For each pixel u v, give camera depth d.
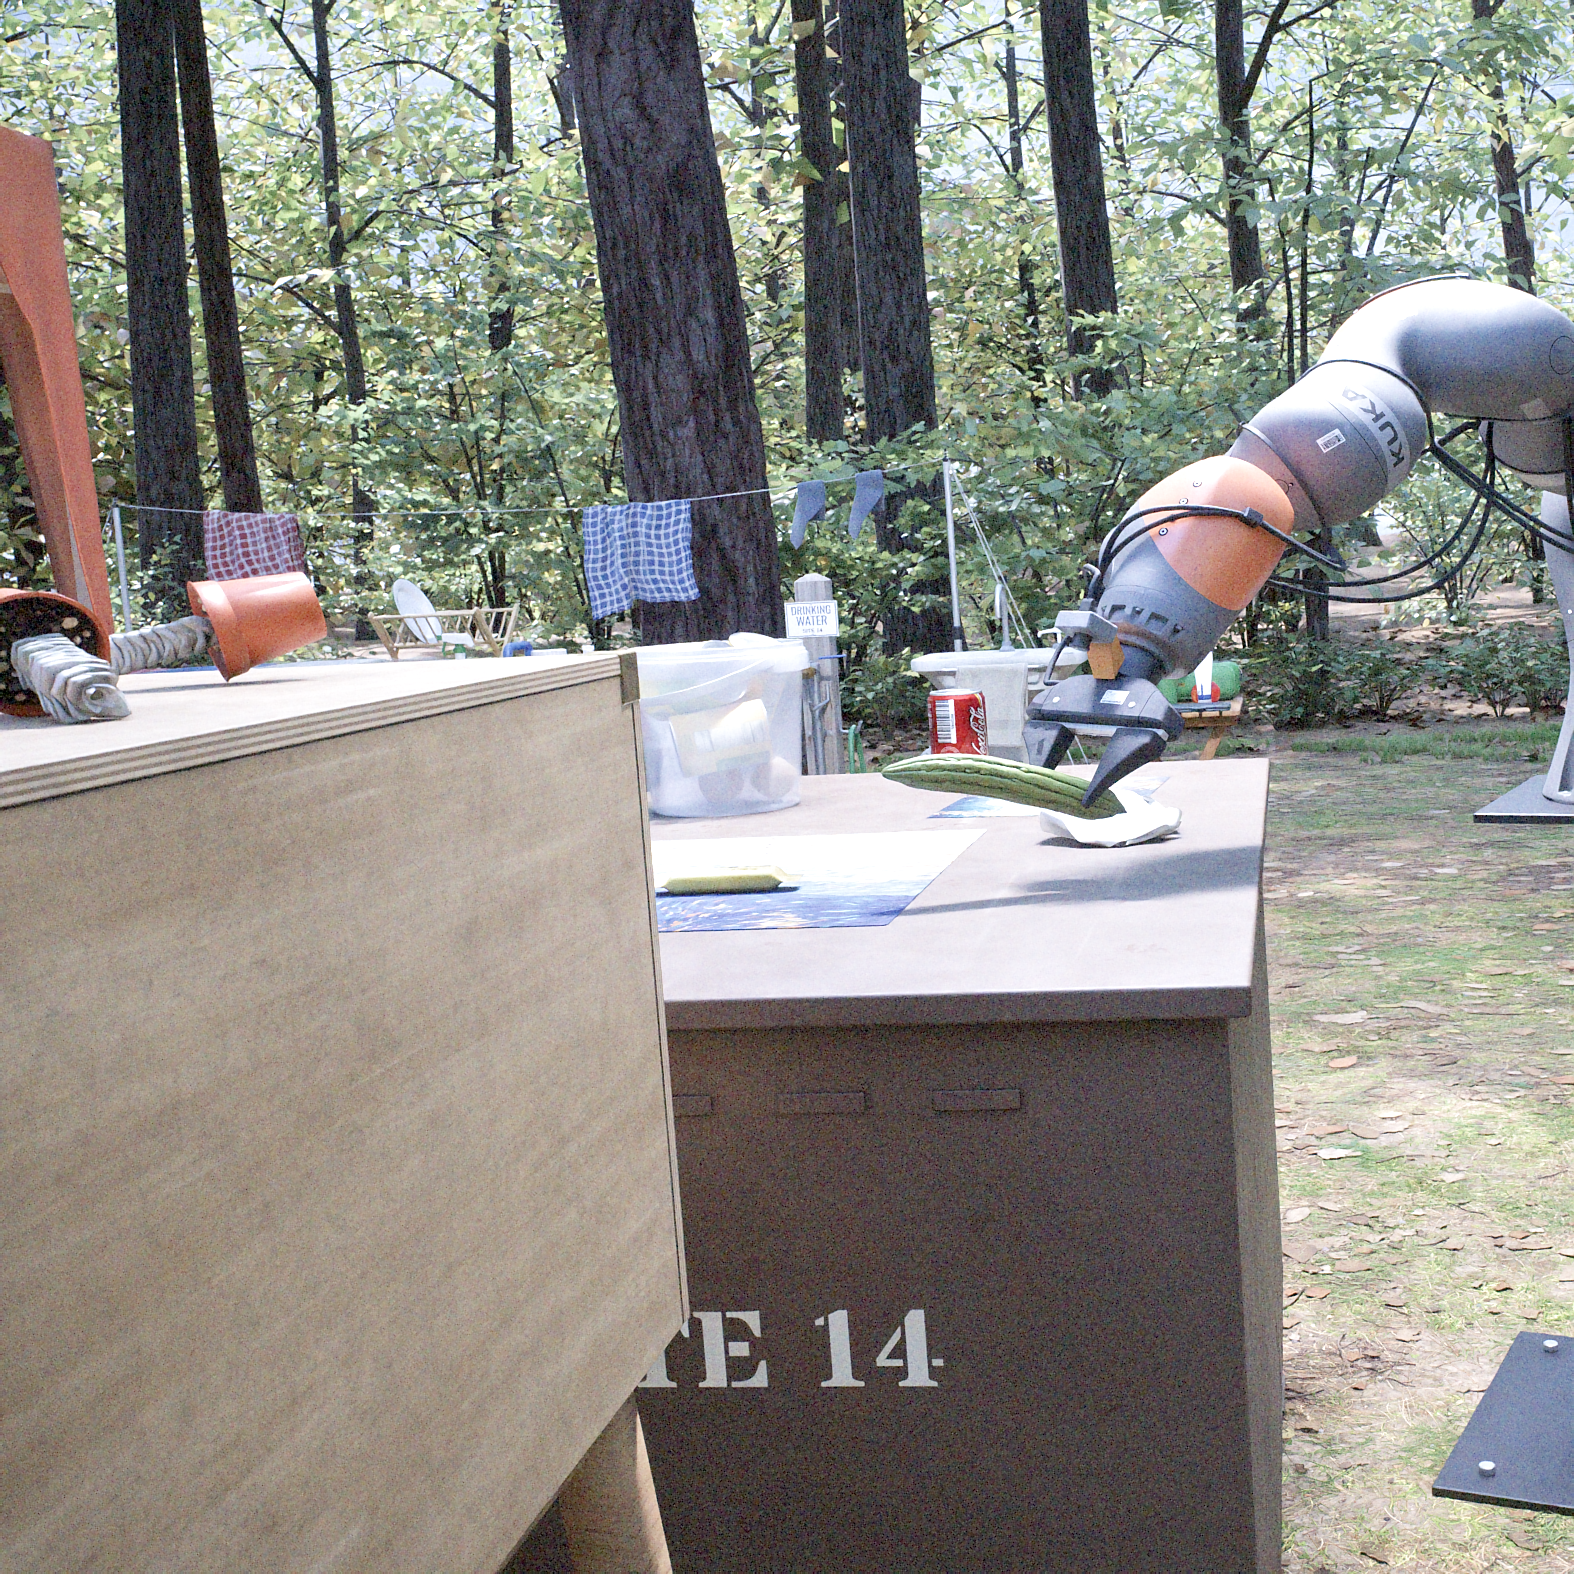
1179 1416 1.286
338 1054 0.738
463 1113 0.843
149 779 0.626
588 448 15.561
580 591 16.352
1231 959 1.309
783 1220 1.301
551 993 0.947
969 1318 1.294
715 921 1.536
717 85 23.117
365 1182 0.754
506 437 19.004
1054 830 1.866
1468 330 1.830
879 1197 1.292
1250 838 1.823
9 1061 0.552
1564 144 21.840
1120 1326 1.284
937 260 37.435
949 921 1.492
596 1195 0.993
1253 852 1.742
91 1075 0.588
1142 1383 1.286
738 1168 1.300
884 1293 1.298
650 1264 1.067
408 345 32.964
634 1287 1.040
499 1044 0.884
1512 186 39.680
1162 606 1.626
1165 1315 1.280
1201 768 2.388
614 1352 1.007
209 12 33.156
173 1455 0.620
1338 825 7.195
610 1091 1.020
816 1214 1.298
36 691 0.763
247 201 36.688
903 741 11.094
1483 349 1.823
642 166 8.451
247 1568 0.659
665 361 8.548
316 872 0.728
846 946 1.417
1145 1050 1.264
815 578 5.764
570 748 0.988
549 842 0.954
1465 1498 2.191
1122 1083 1.267
